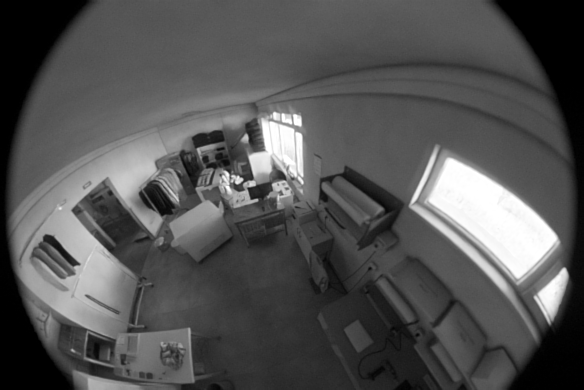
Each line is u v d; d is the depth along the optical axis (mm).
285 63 666
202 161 5183
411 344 801
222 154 5358
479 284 395
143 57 208
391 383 582
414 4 92
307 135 2001
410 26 176
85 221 2014
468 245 509
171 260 2678
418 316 825
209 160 5486
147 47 175
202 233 2450
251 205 2785
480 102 257
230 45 348
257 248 2939
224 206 4215
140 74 293
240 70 687
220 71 621
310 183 2427
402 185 856
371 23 220
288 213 3555
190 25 174
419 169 705
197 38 243
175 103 1179
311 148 2011
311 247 2050
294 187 4234
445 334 403
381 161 973
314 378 1159
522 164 175
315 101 1518
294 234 2992
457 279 537
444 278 626
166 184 3217
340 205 1119
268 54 500
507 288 236
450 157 561
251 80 1032
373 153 1022
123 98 405
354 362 811
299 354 1431
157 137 4124
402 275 754
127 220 3928
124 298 1558
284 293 2169
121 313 1329
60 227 673
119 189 2206
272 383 1124
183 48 267
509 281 250
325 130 1541
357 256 1620
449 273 593
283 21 247
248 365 1306
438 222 680
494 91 177
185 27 173
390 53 400
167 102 982
